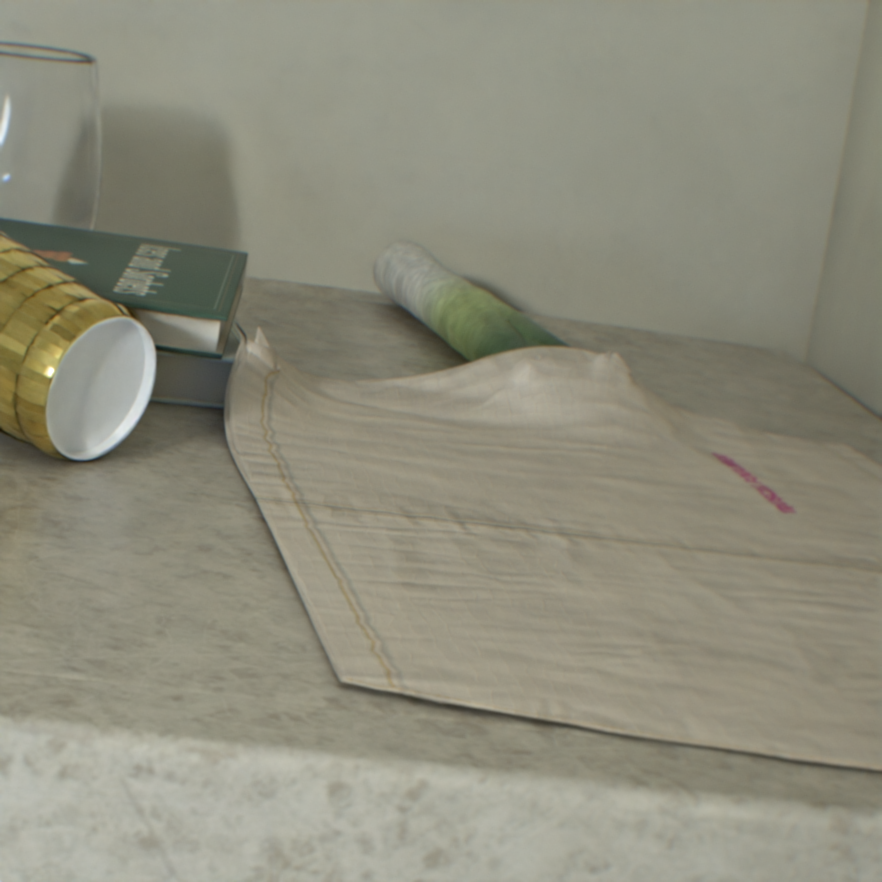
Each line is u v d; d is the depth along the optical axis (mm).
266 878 668
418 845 667
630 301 1473
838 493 1044
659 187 1451
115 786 658
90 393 914
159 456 947
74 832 662
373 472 957
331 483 932
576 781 666
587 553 885
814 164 1449
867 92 1410
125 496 884
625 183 1450
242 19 1412
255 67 1421
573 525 921
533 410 1070
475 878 671
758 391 1260
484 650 757
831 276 1451
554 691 727
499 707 708
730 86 1433
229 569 813
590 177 1448
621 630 797
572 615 806
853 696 763
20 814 660
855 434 1189
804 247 1465
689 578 872
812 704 750
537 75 1428
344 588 800
